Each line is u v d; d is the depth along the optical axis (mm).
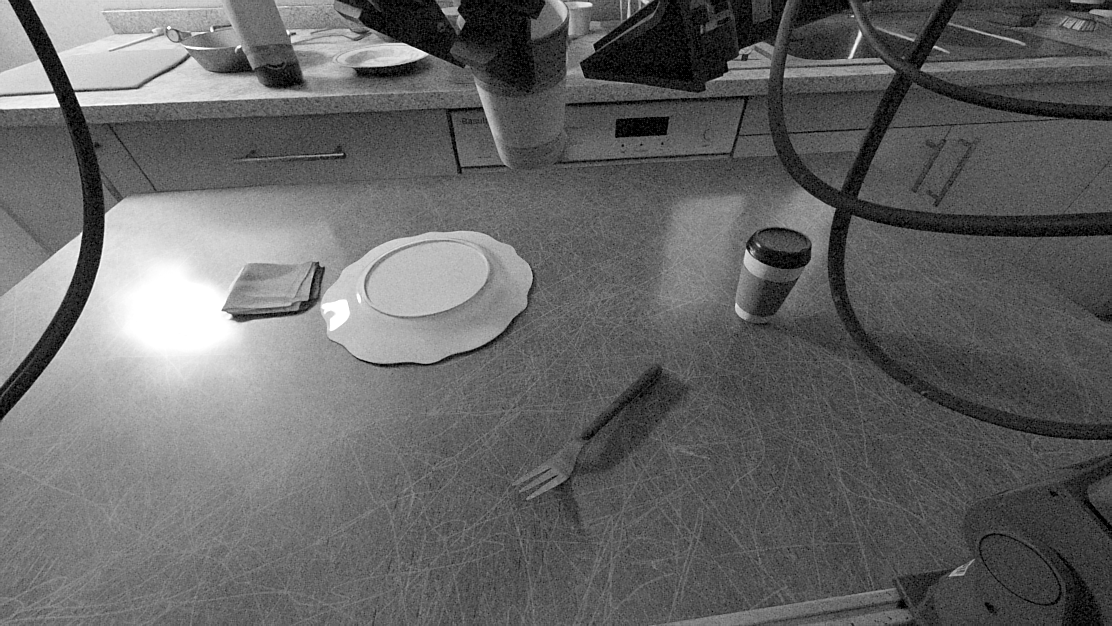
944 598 273
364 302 517
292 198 745
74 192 849
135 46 1032
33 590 319
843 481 377
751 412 428
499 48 213
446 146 870
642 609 309
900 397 440
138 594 317
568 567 329
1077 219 118
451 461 392
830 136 949
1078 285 1403
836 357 479
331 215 704
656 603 312
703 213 703
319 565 331
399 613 308
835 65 877
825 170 813
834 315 528
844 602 294
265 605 312
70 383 458
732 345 493
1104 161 1078
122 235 664
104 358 483
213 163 842
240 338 505
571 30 1085
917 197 738
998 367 468
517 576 325
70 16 1114
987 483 375
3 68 1171
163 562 333
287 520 355
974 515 234
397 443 405
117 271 598
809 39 1200
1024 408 430
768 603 311
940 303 543
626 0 1207
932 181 1061
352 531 348
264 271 573
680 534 346
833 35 1201
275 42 759
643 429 415
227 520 355
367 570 328
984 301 545
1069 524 195
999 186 1094
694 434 411
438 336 490
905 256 615
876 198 736
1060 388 447
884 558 332
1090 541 189
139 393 448
